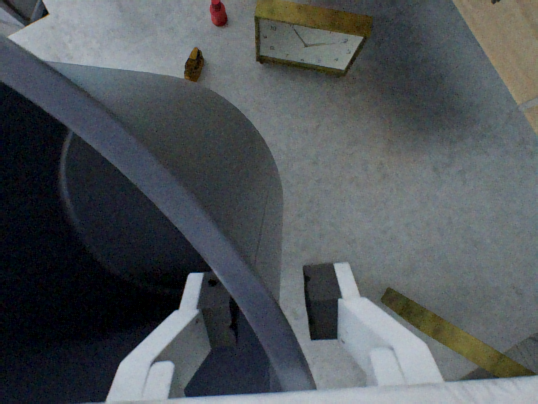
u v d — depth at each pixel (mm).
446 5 594
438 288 565
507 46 391
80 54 588
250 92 584
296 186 575
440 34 591
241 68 587
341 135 580
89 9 593
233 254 81
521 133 581
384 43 590
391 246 569
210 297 102
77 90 73
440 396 63
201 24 592
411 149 579
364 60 588
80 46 589
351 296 97
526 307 563
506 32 383
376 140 580
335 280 103
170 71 586
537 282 565
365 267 567
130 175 78
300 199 573
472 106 583
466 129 581
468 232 570
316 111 582
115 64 587
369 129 581
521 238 570
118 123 74
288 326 87
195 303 100
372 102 584
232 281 84
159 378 79
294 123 581
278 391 128
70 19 592
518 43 376
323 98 584
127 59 588
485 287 565
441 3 595
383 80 586
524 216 572
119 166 78
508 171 577
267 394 68
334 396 65
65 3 594
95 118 74
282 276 565
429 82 586
